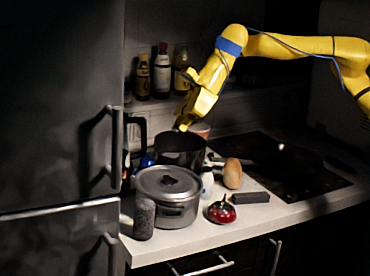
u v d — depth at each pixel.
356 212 1.280
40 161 0.877
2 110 0.830
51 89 0.840
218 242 1.125
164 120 1.659
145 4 1.643
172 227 1.147
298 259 1.267
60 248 0.948
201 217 1.201
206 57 1.766
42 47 0.814
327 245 1.287
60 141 0.875
